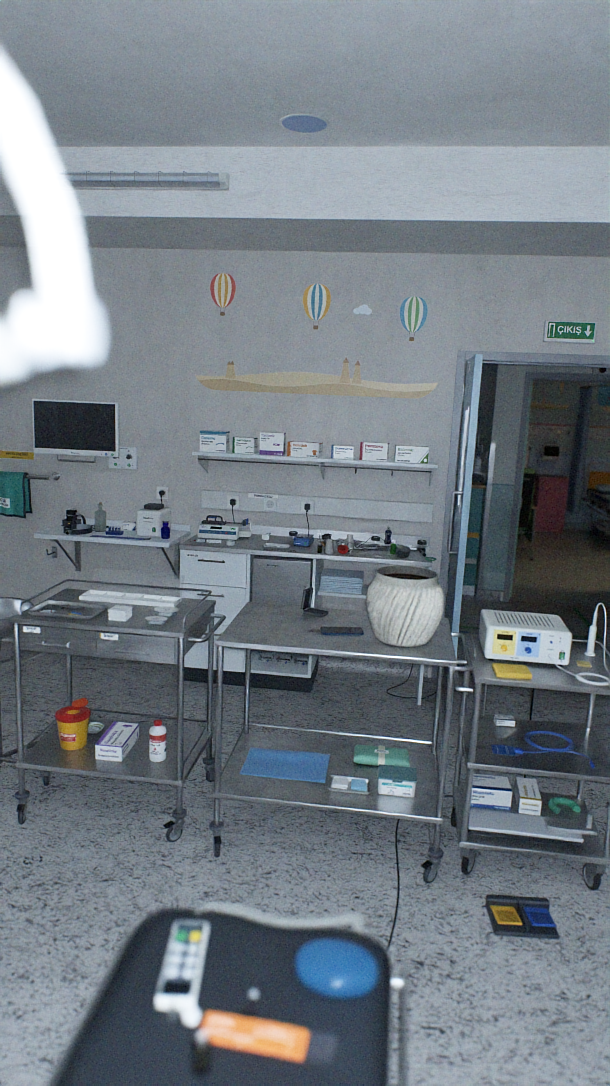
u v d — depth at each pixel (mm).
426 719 4184
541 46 2498
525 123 3172
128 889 2639
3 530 5062
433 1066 1984
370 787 2868
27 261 4686
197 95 3030
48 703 4174
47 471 4936
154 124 3377
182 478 4814
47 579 5085
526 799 2931
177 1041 1129
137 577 4990
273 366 4595
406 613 2637
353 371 4533
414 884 2736
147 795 3262
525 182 3478
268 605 3183
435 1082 1938
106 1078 1064
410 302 4410
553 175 3456
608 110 2998
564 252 4151
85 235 4264
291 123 3283
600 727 4180
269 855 2872
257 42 2558
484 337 4390
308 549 4380
